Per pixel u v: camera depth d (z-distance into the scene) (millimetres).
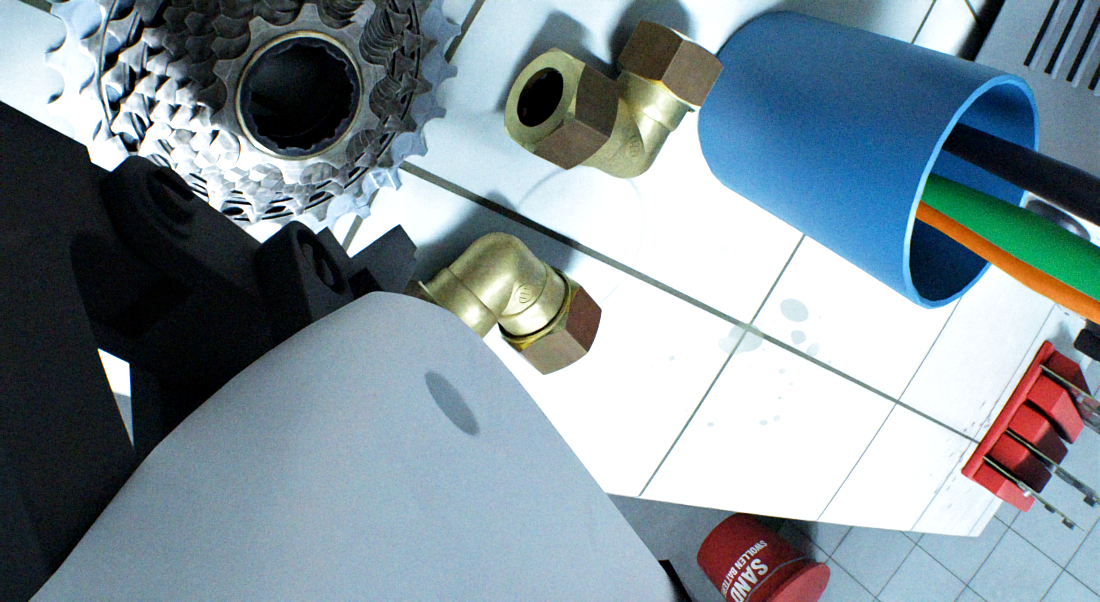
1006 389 622
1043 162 209
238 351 87
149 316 79
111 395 53
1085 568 1702
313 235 95
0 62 162
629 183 287
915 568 2049
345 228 236
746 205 326
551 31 241
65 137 66
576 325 259
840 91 234
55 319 51
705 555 2156
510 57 238
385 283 102
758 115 260
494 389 66
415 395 50
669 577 83
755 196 282
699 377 362
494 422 60
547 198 271
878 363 455
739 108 267
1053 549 1781
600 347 318
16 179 55
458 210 254
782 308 372
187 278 75
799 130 245
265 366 55
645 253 307
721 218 321
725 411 387
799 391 418
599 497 76
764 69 260
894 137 216
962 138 233
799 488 474
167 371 84
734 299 350
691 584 2266
